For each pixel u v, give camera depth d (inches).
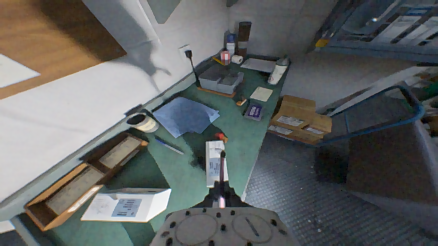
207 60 30.79
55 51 9.53
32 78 9.17
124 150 16.41
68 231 11.12
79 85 12.03
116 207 9.72
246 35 29.42
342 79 33.75
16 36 7.93
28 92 9.61
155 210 10.28
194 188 13.21
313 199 37.39
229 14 30.01
